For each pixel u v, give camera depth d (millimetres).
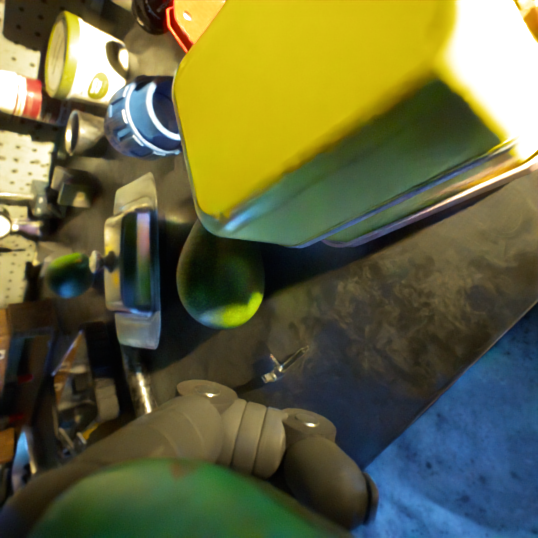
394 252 215
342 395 237
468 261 186
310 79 110
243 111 132
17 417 835
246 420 110
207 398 113
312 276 258
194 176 155
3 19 511
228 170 138
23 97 520
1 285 769
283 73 118
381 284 220
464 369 186
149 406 398
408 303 208
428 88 86
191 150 157
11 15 514
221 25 143
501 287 175
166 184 411
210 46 148
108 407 445
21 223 562
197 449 90
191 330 366
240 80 134
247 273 253
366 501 90
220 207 141
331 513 86
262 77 125
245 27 133
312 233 169
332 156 107
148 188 393
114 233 389
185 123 161
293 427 108
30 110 536
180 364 379
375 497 91
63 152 728
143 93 309
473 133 107
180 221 387
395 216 190
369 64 95
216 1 287
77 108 574
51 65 492
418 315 203
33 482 61
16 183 660
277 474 107
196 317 260
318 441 103
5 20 513
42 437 766
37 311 700
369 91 95
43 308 712
